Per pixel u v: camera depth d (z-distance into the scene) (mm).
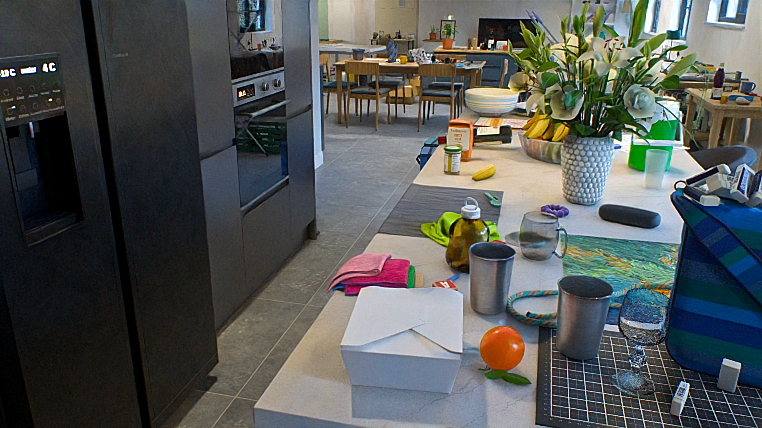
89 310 1708
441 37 12256
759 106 4506
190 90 2113
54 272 1566
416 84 9987
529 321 1118
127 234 1844
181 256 2151
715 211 896
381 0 12396
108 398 1825
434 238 1512
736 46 5881
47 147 1607
